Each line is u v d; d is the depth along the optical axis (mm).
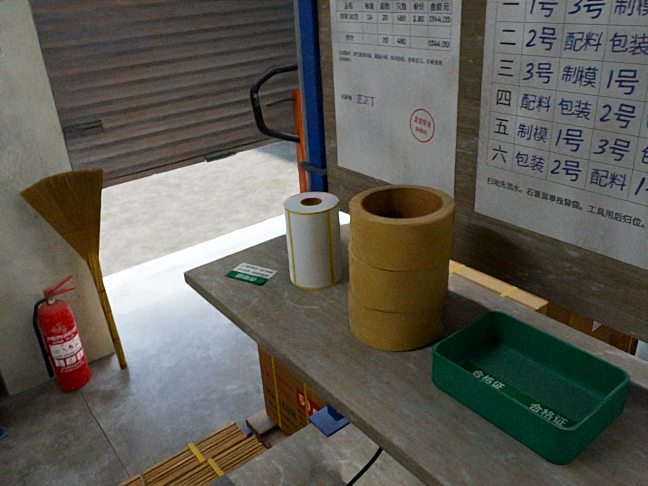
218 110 3008
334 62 737
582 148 502
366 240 533
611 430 464
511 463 440
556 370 523
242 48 3004
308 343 598
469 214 633
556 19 485
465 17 559
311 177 849
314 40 748
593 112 484
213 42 2887
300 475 927
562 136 514
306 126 829
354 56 703
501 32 531
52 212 2179
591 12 461
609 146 482
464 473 434
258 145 3209
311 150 827
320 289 697
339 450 970
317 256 679
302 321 636
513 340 556
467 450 454
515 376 525
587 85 481
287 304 670
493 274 632
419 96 637
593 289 538
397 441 467
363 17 670
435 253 528
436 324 581
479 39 554
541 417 428
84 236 2270
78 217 2246
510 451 451
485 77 560
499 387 511
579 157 507
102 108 2646
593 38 466
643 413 479
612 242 507
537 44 506
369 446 973
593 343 568
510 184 575
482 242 631
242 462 1237
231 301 684
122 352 2456
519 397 496
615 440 454
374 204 588
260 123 1901
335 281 706
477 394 477
